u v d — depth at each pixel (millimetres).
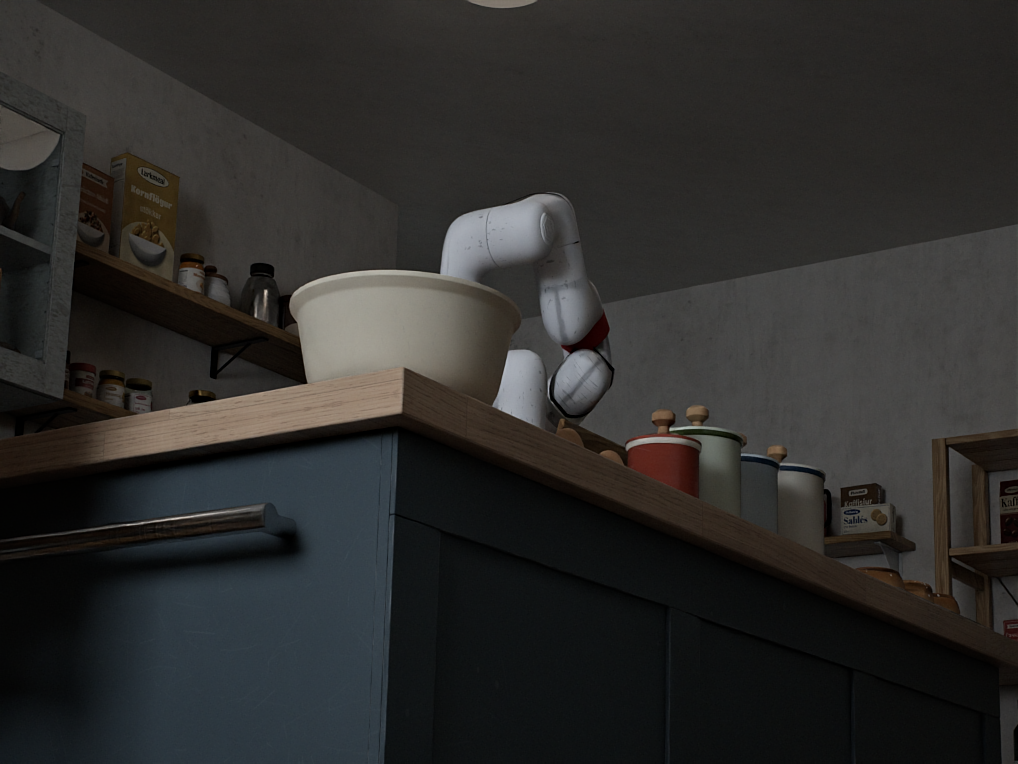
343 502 1626
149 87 5047
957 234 6045
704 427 2288
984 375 5904
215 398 4899
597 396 2755
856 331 6201
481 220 2661
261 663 1644
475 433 1660
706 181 5693
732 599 2117
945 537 5454
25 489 1878
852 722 2377
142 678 1727
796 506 2531
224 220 5250
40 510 1858
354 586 1599
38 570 1842
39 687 1806
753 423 6361
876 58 4864
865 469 6080
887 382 6097
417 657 1596
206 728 1666
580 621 1841
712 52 4863
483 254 2661
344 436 1641
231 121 5320
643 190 5780
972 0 4550
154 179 4815
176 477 1754
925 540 5907
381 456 1612
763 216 5952
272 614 1648
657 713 1954
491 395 1802
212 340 5088
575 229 2724
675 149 5470
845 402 6172
